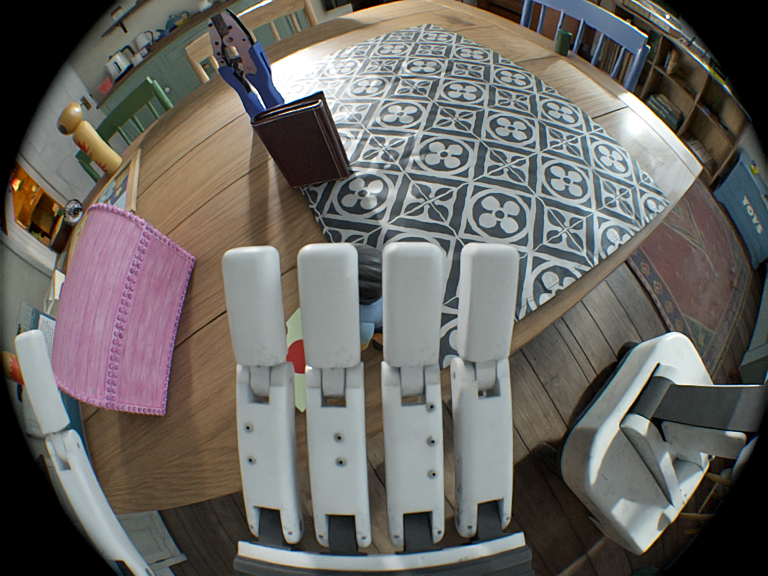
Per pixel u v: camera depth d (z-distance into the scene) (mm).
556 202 280
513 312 72
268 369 72
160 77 1034
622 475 430
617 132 311
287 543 58
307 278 66
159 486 224
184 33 890
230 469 230
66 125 263
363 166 329
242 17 497
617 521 380
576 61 390
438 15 508
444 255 276
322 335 69
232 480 226
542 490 750
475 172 305
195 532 791
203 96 516
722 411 219
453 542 728
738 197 750
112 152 467
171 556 638
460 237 280
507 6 1337
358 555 53
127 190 418
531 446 818
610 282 961
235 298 65
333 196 319
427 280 68
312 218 315
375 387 245
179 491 222
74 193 1253
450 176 307
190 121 474
